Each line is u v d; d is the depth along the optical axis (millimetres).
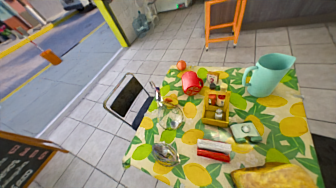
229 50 2054
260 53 1830
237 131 553
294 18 1909
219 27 2231
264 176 368
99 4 2506
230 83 766
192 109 726
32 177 1437
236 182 441
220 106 664
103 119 1883
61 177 1501
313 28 1844
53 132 2004
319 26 1836
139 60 2650
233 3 2007
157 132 698
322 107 1215
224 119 634
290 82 670
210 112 677
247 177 378
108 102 2090
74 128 1933
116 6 2745
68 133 1902
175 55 2397
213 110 675
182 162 573
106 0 2490
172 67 1020
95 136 1728
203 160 556
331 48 1572
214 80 765
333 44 1598
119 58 2948
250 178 375
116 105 919
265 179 364
